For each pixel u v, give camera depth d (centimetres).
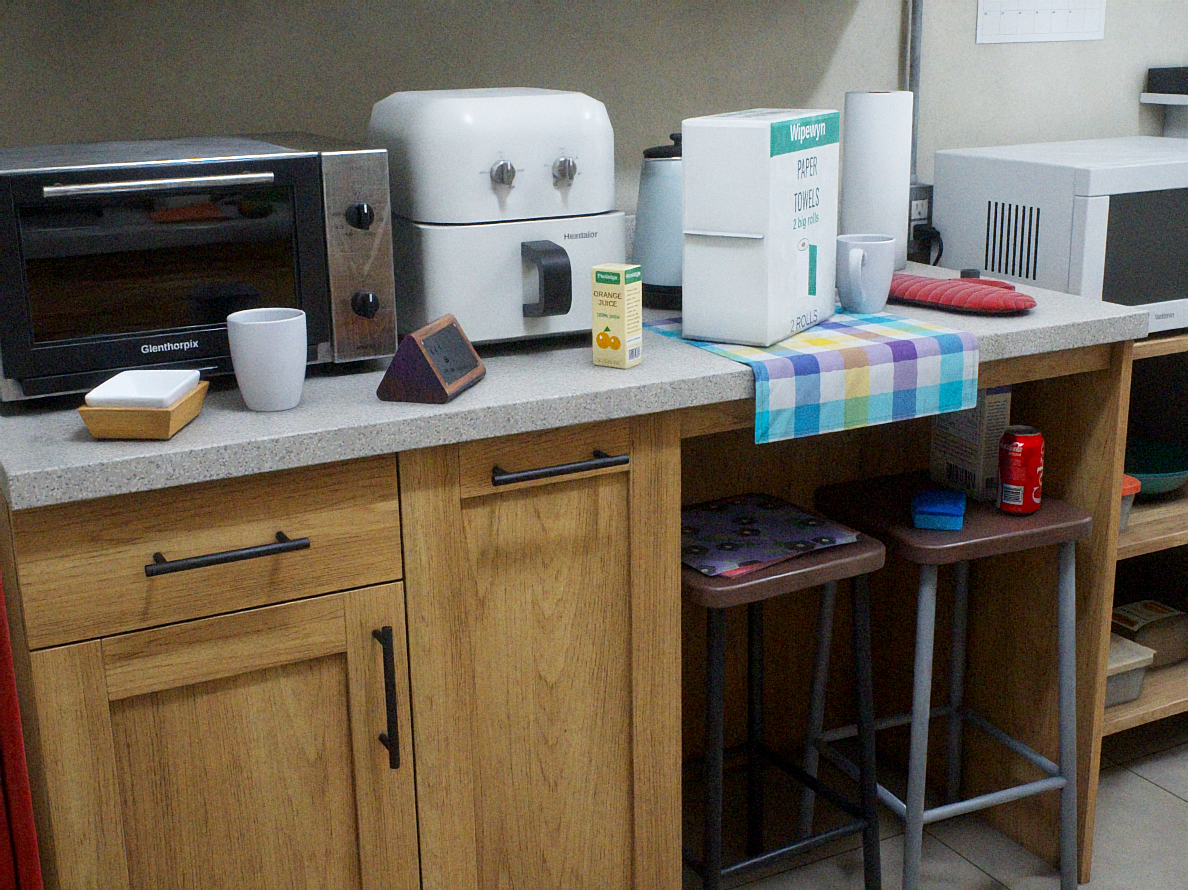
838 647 280.0
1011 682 243.8
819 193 197.5
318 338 176.6
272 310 168.3
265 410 164.7
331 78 213.6
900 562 265.4
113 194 162.2
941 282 217.9
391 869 177.1
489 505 172.6
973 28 263.6
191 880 166.5
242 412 164.8
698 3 237.6
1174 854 244.1
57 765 155.5
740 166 185.6
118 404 152.8
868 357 188.1
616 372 179.8
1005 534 209.1
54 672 153.1
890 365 189.7
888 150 238.8
